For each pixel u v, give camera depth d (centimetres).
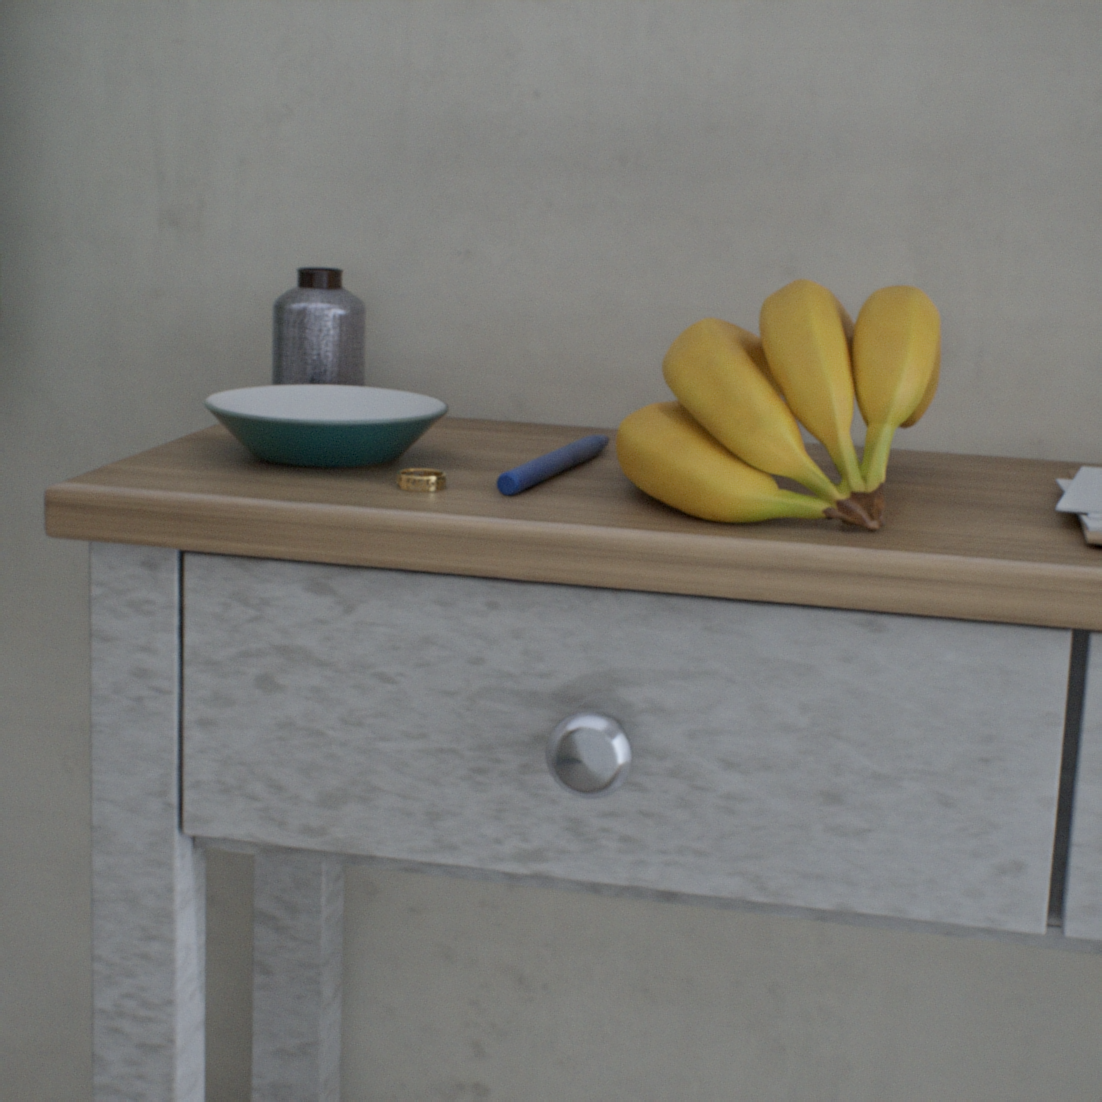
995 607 79.7
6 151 113.3
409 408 99.2
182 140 111.0
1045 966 109.3
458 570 84.1
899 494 93.0
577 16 105.3
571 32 105.5
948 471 99.4
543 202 107.4
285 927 112.9
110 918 92.6
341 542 84.9
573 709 86.0
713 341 87.3
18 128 112.9
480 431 105.8
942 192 103.0
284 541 85.5
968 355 104.2
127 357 114.0
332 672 88.0
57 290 114.2
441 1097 118.3
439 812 88.2
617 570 82.6
